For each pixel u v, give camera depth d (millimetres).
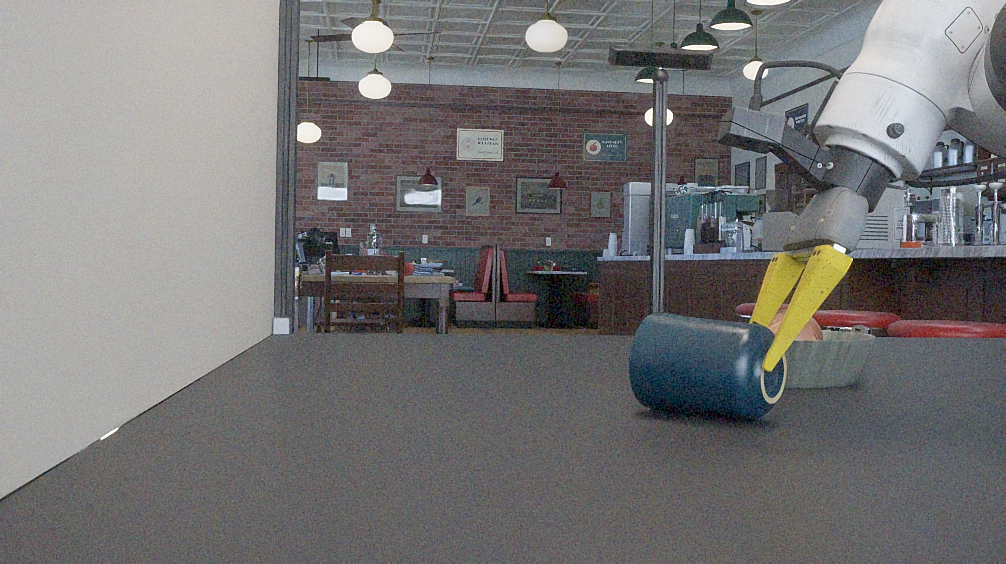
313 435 649
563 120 14050
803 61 778
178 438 627
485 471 546
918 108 721
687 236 7054
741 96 13988
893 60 731
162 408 752
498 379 988
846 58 10771
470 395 863
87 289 588
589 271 14108
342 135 13660
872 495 499
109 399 638
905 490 511
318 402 802
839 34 10875
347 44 12467
